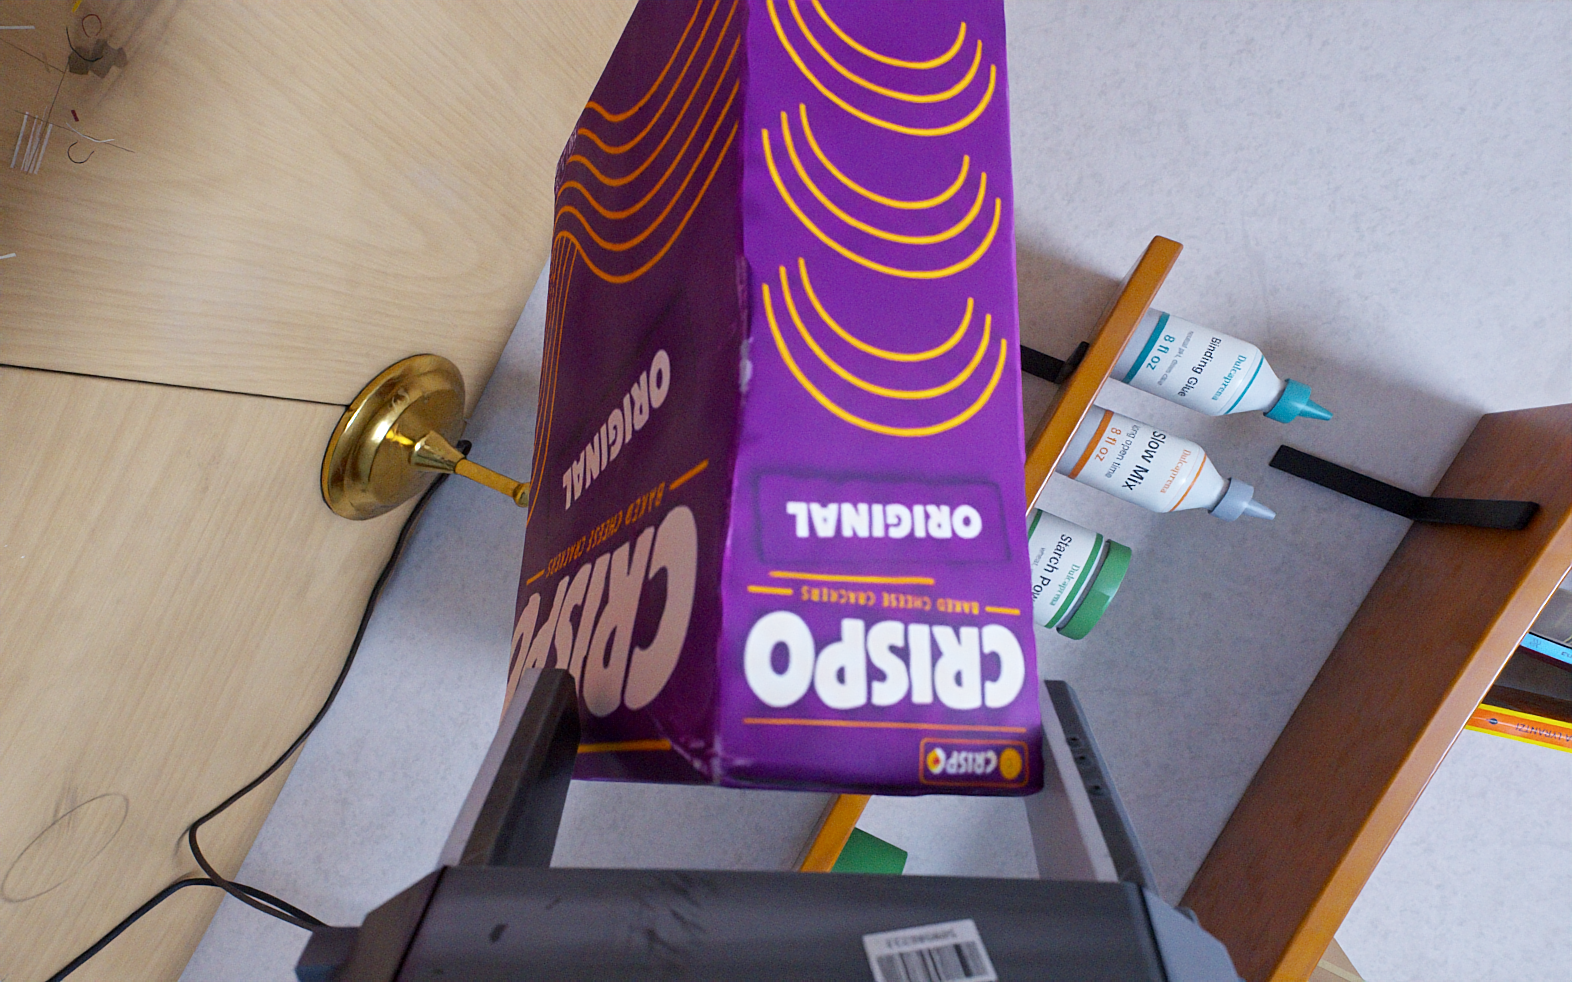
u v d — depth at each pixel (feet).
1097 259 2.806
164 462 2.057
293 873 3.244
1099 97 2.792
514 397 3.080
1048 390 2.837
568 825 3.100
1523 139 2.646
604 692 0.657
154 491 2.073
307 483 2.514
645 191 0.769
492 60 2.356
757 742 0.536
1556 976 2.706
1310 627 2.756
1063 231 2.817
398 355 2.586
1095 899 0.456
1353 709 2.451
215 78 1.740
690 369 0.675
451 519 3.125
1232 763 2.799
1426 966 2.747
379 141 2.150
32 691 2.073
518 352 3.073
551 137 2.730
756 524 0.567
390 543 3.033
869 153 0.672
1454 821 2.722
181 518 2.182
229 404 2.136
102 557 2.043
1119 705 2.838
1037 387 2.841
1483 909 2.721
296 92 1.899
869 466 0.607
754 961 0.426
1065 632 2.516
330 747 3.212
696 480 0.618
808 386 0.600
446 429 2.781
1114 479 2.437
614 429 0.816
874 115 0.682
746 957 0.427
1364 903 2.762
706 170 0.671
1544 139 2.640
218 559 2.359
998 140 0.727
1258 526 2.766
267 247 2.015
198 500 2.199
